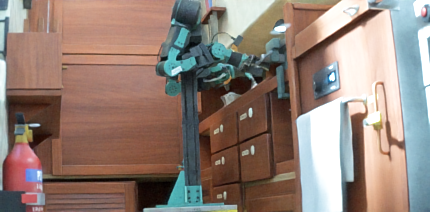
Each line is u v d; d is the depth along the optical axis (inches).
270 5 95.26
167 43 82.40
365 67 51.25
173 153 117.95
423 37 44.40
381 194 48.39
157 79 119.89
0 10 59.34
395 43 46.68
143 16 121.57
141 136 116.93
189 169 85.43
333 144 52.94
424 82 44.42
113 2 120.47
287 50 66.67
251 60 84.58
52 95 57.68
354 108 53.26
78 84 115.57
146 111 118.11
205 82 96.75
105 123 115.56
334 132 52.84
